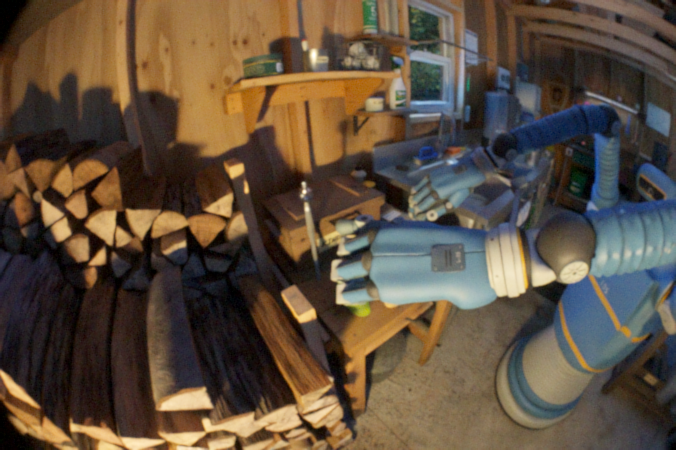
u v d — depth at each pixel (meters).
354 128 1.164
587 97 1.980
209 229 0.505
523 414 0.725
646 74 0.903
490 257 0.238
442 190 0.636
